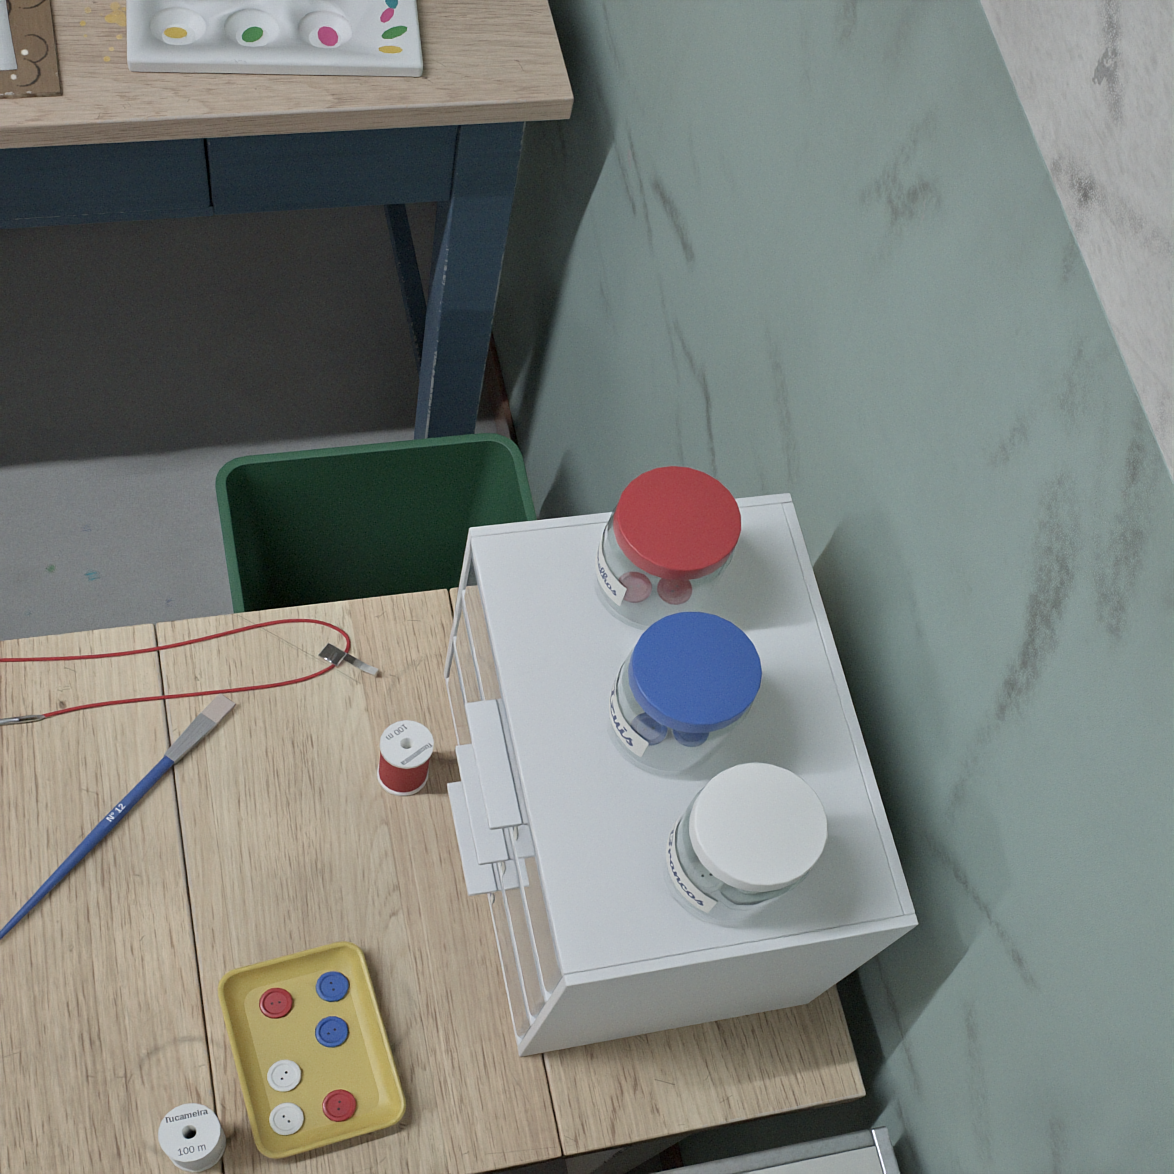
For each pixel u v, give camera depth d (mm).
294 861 996
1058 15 663
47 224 1311
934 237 797
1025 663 766
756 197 1027
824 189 920
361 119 1231
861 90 855
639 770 833
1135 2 611
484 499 1659
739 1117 974
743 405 1106
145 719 1018
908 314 837
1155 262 621
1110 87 634
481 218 1412
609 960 789
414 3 1254
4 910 956
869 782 850
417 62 1229
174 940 965
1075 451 697
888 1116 1024
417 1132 941
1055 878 767
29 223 1306
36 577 1804
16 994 938
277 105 1209
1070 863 751
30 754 997
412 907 995
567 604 865
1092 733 715
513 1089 960
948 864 883
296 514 1614
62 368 1917
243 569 1602
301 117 1216
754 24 990
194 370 1944
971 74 739
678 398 1250
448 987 979
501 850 900
